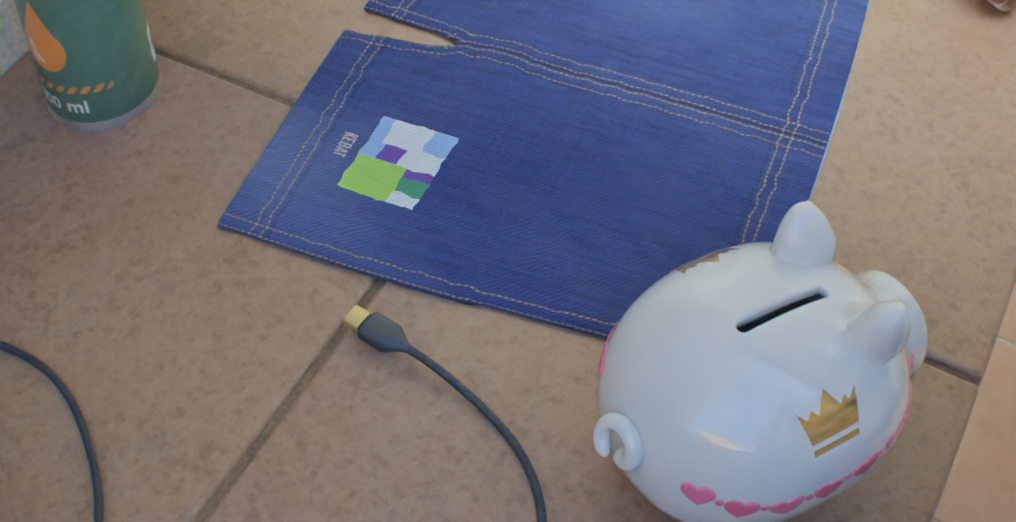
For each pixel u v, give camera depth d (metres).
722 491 0.388
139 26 0.554
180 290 0.515
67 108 0.564
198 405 0.480
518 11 0.621
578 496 0.458
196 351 0.496
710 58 0.602
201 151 0.565
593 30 0.614
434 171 0.554
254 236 0.531
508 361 0.495
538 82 0.589
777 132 0.572
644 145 0.565
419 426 0.476
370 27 0.618
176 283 0.517
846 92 0.594
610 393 0.411
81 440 0.469
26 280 0.517
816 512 0.454
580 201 0.544
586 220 0.537
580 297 0.511
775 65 0.600
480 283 0.515
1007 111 0.588
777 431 0.380
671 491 0.398
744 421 0.380
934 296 0.517
